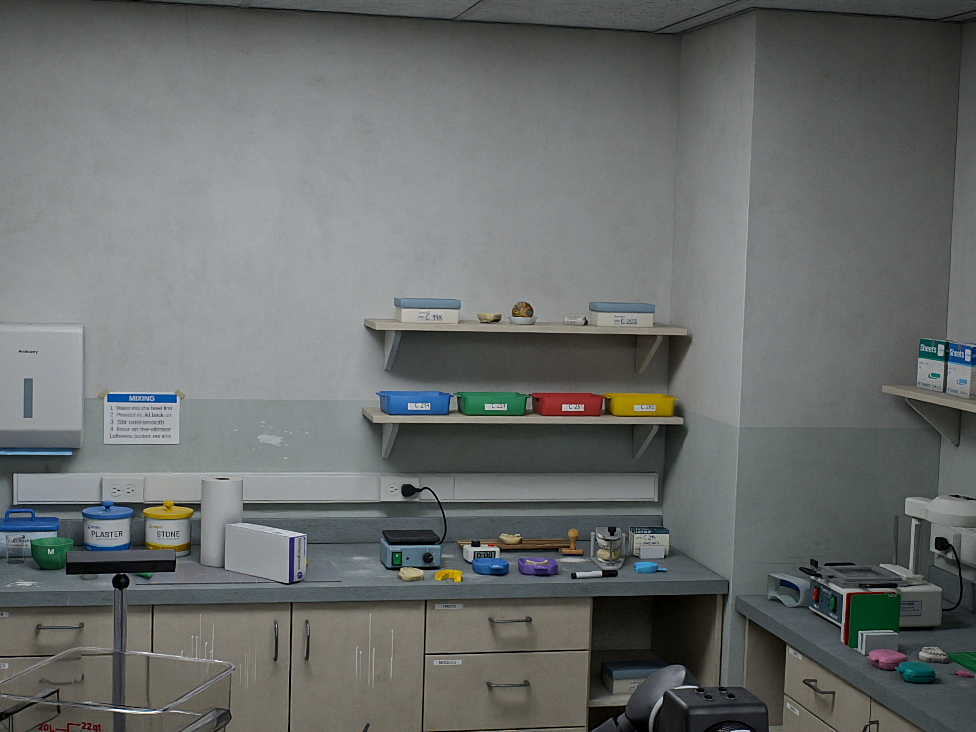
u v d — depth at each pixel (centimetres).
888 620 378.0
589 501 485.0
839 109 428.0
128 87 445.6
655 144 480.1
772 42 422.4
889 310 436.0
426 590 415.6
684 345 472.4
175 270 452.6
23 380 433.4
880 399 437.7
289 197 457.9
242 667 408.2
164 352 453.9
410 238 466.4
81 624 396.9
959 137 434.7
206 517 428.0
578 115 474.2
